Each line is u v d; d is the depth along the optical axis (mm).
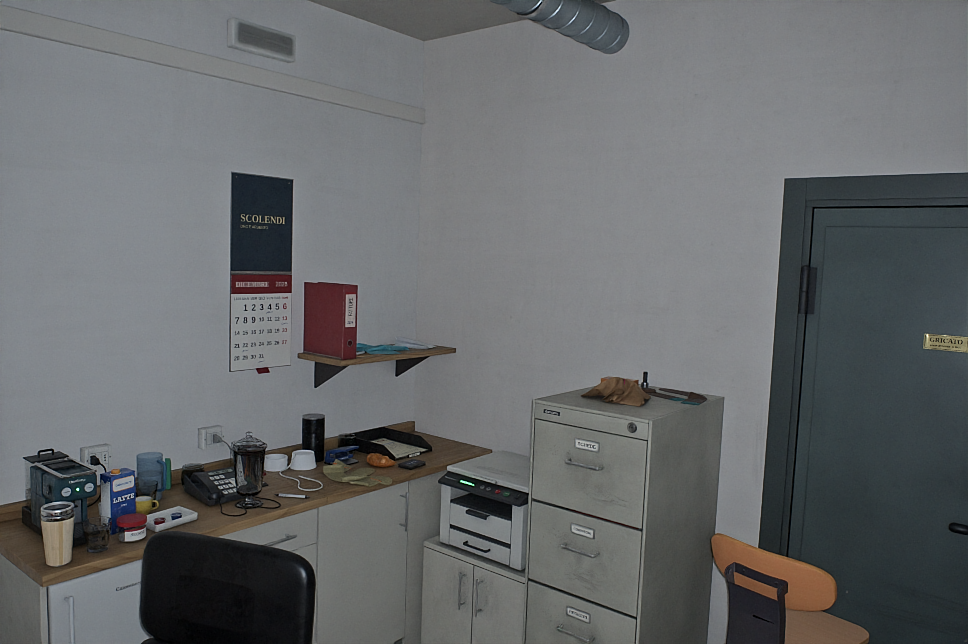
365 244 3589
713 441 2796
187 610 1715
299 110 3229
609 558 2491
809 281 2646
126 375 2732
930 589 2436
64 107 2487
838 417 2601
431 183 3792
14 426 2449
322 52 3297
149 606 1760
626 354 3128
